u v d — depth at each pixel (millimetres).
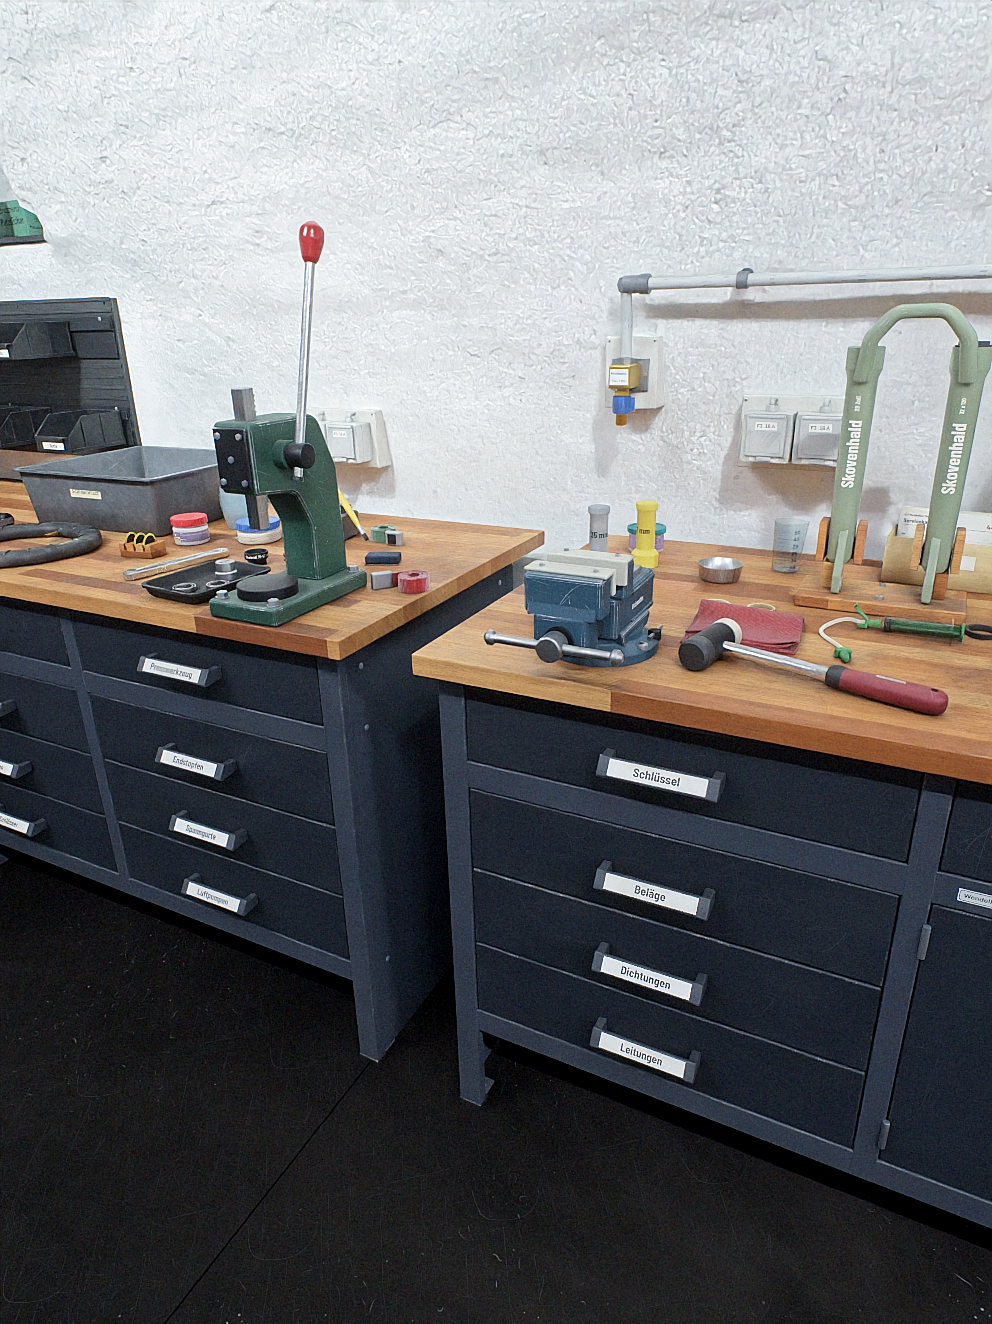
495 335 1668
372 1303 1157
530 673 1051
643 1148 1363
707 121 1286
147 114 1680
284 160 1638
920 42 1119
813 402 1442
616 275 1491
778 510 1607
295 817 1393
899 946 979
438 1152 1364
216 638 1331
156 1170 1346
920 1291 1157
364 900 1394
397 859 1472
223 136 1651
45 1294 1177
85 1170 1348
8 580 1485
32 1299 1171
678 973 1142
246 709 1356
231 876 1531
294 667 1273
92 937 1860
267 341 1921
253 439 1169
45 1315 1152
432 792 1549
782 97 1224
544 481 1789
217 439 1180
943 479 1157
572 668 1063
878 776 922
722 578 1373
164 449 2118
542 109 1371
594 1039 1207
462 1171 1333
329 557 1358
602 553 1044
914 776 904
